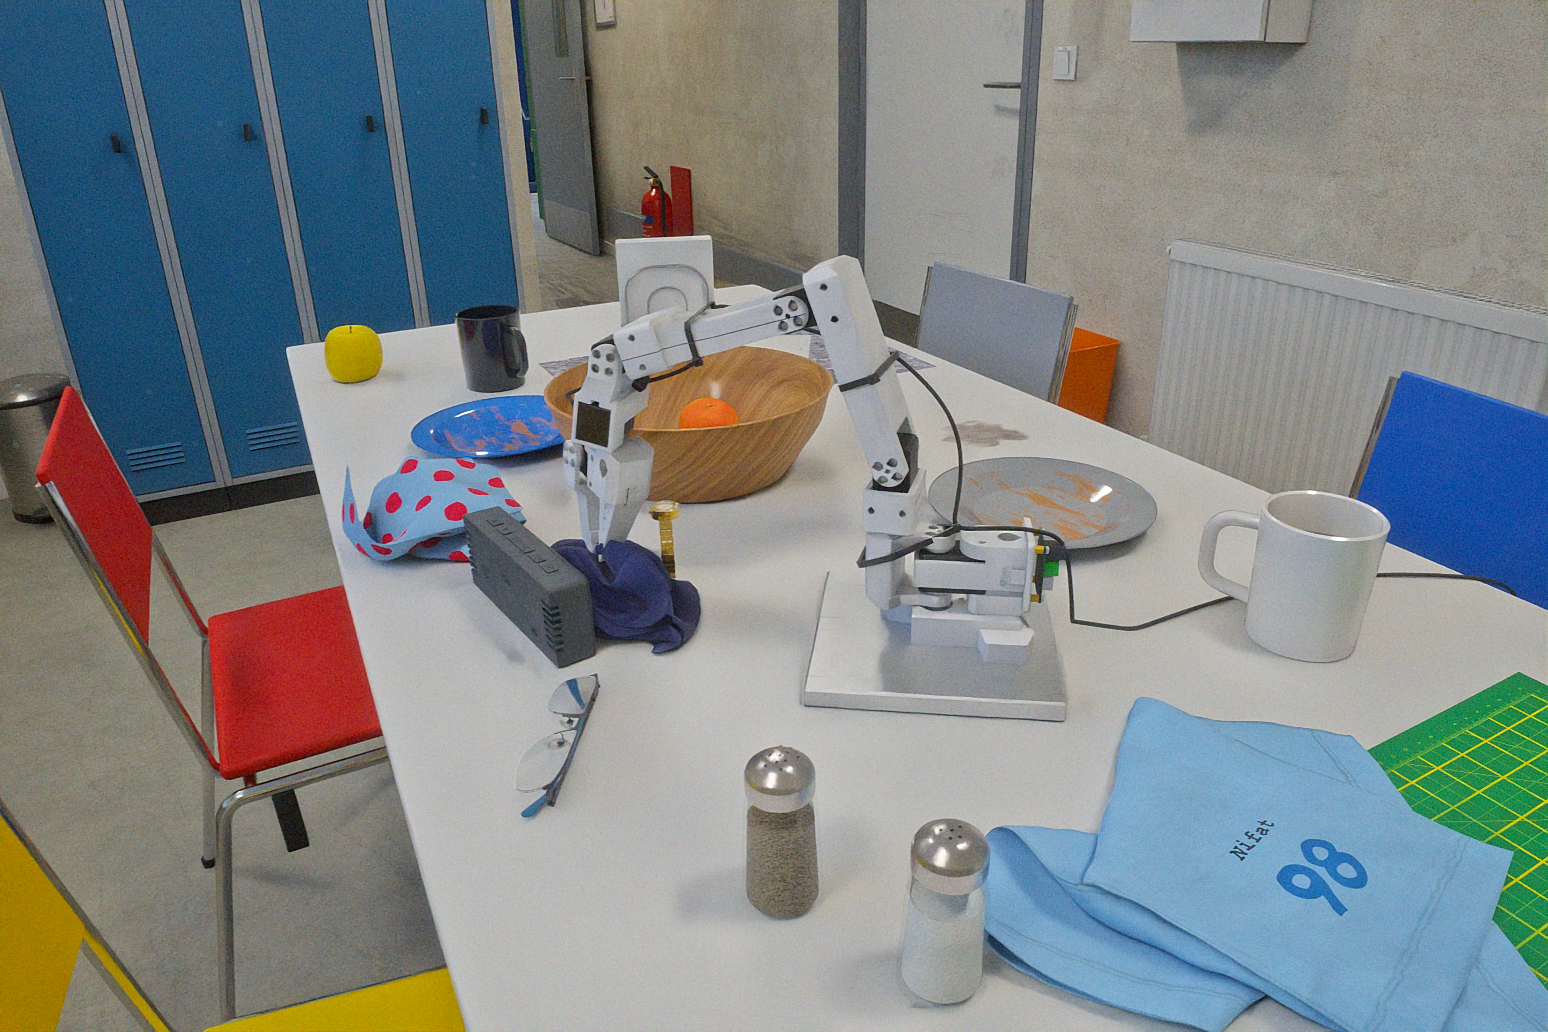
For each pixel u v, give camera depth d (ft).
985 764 1.972
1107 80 8.351
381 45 8.427
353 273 8.978
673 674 2.285
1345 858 1.630
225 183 8.260
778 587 2.646
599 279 18.540
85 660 6.920
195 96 7.937
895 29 11.153
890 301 12.400
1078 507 3.022
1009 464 3.235
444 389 4.303
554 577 2.281
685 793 1.914
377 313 9.195
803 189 13.276
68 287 7.991
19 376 9.015
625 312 5.209
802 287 2.083
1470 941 1.489
